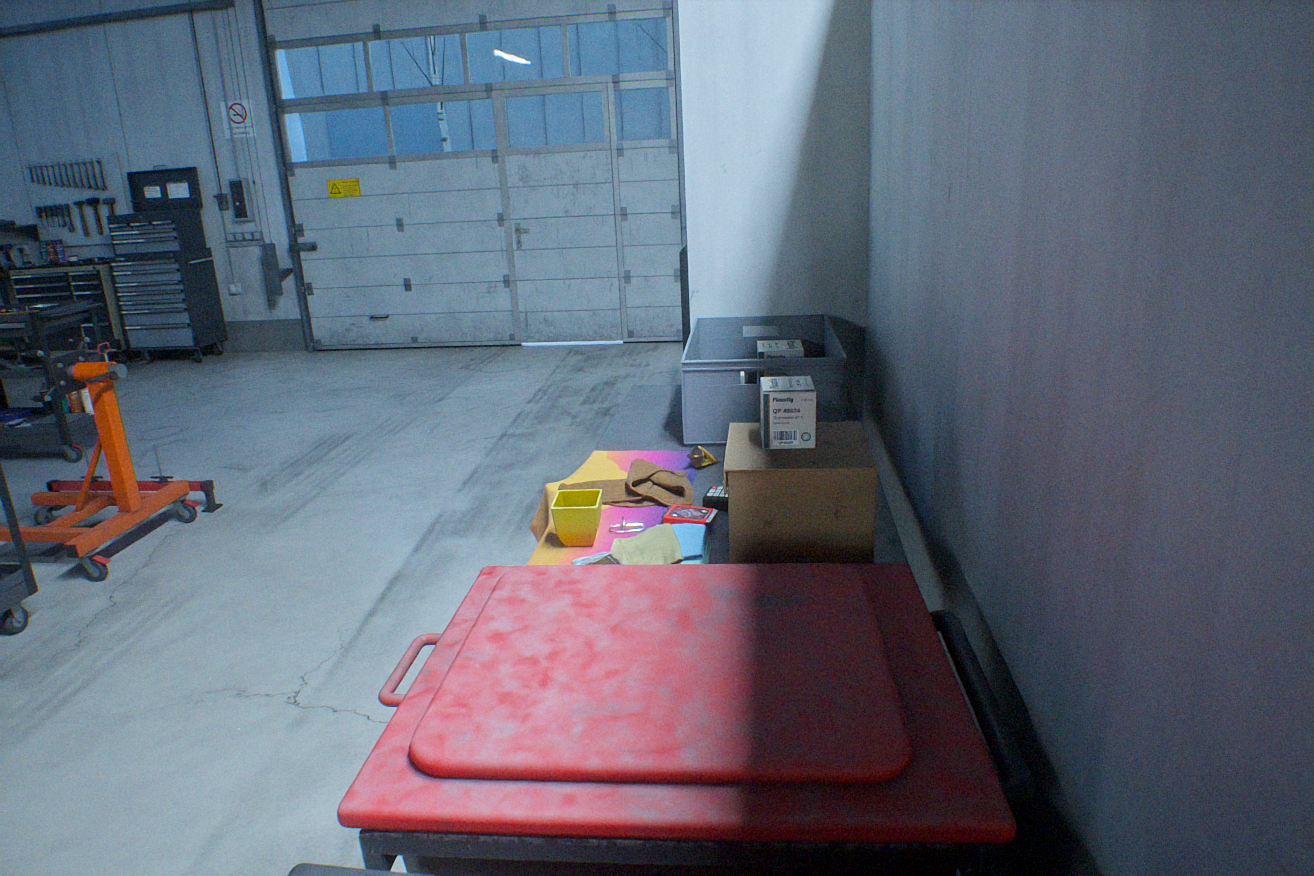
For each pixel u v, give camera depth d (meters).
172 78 7.183
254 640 2.905
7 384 7.139
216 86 7.164
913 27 1.712
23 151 7.538
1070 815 0.842
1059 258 0.876
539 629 1.091
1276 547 0.493
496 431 5.122
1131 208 0.695
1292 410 0.476
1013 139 1.032
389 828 0.828
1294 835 0.467
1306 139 0.456
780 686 0.949
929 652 1.043
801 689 0.942
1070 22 0.822
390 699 1.015
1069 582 0.855
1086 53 0.783
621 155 6.924
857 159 2.538
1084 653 0.811
